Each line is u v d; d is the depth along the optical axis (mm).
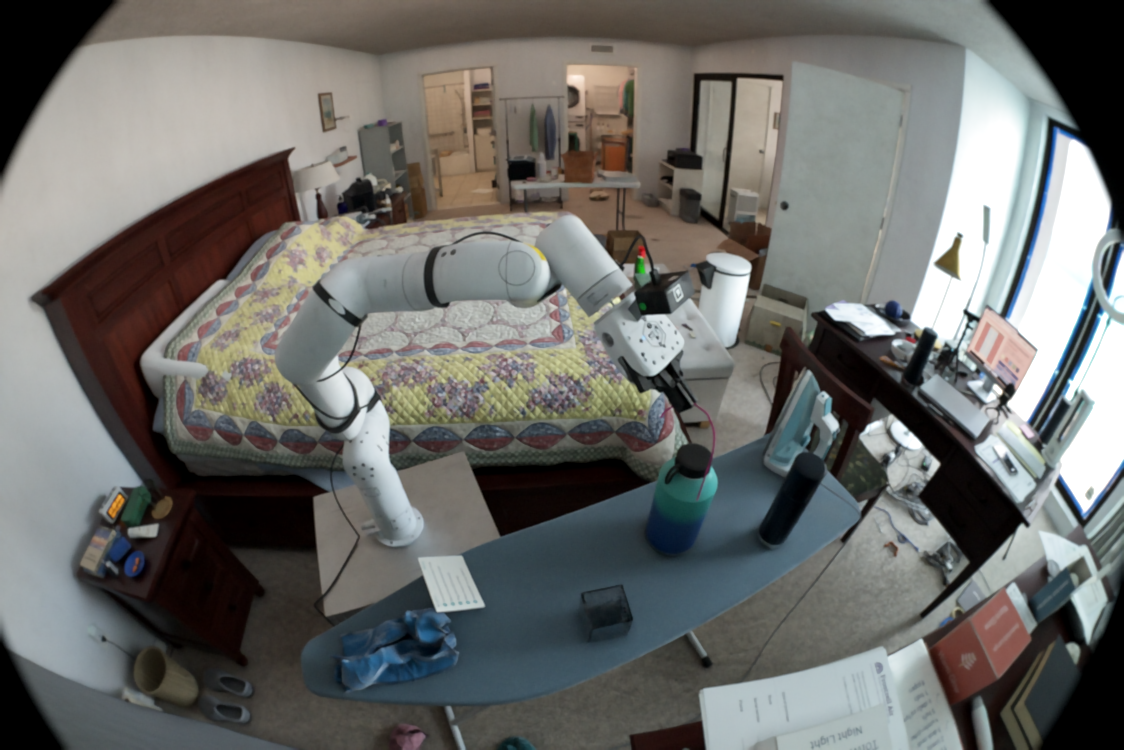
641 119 5195
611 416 1397
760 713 392
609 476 1508
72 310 839
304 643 1402
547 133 4805
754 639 1409
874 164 2072
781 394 1483
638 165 5637
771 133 5270
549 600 831
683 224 5100
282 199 2420
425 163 5393
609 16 2988
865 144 2029
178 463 1492
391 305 583
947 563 1432
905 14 1028
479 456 1460
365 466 811
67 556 820
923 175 1759
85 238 938
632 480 1504
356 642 741
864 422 1045
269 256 1851
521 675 710
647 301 510
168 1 659
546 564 896
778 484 1030
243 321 1501
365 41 3115
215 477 1517
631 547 921
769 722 381
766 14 2041
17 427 651
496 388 1347
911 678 474
